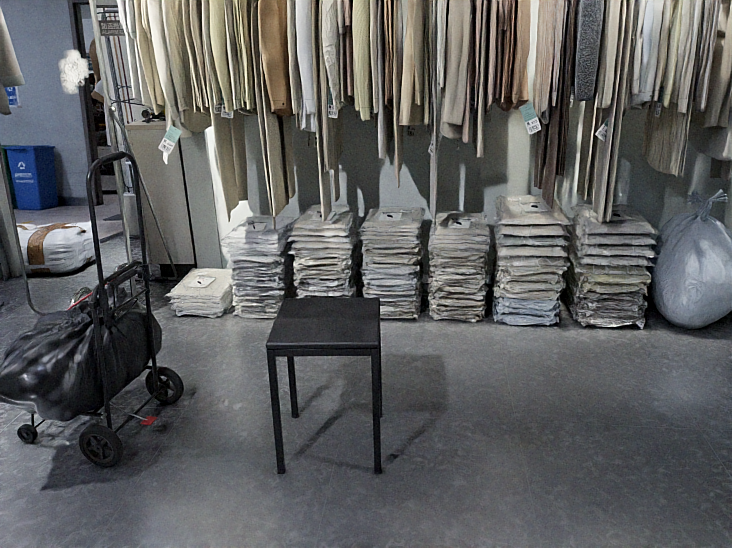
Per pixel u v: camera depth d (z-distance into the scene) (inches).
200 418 90.76
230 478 78.54
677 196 123.48
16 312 127.30
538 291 112.90
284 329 75.57
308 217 117.66
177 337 114.79
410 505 73.24
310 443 84.53
